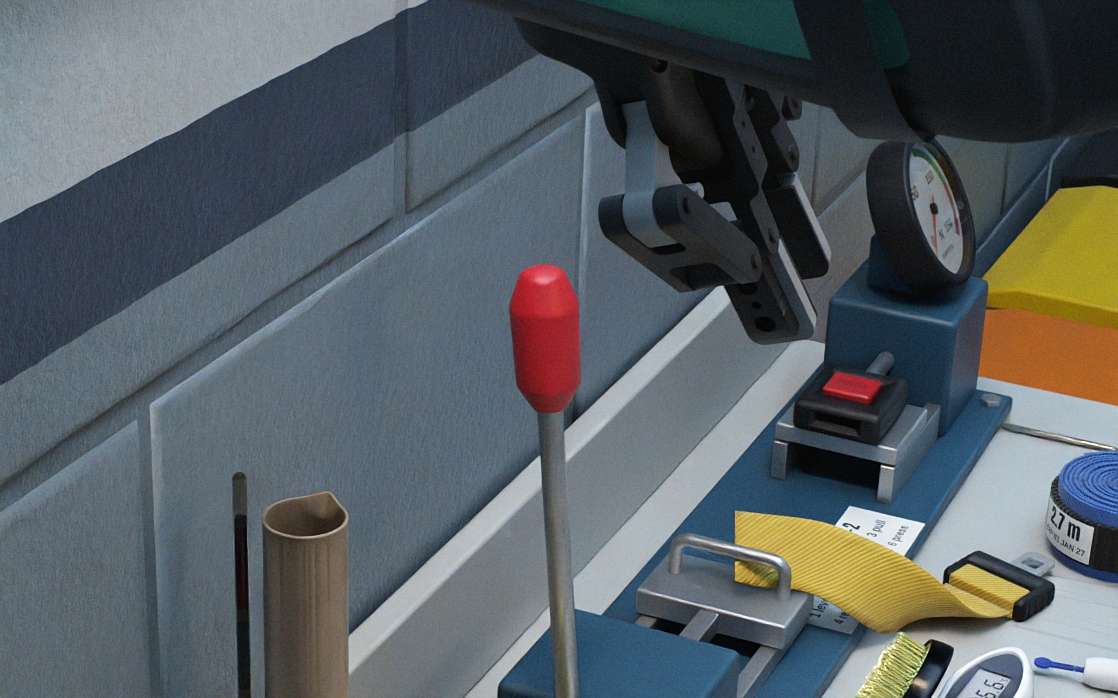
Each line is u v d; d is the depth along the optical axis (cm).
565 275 106.9
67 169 89.1
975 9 35.7
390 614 121.2
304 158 106.2
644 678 119.4
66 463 93.6
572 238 138.0
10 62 84.4
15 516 90.6
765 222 70.4
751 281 69.0
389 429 120.2
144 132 93.6
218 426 103.9
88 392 93.6
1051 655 137.5
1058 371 208.1
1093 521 144.5
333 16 106.0
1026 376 206.8
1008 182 248.4
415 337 120.9
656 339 154.9
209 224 99.7
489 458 133.2
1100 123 37.3
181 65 95.1
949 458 157.4
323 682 98.5
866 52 37.5
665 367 150.7
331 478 115.3
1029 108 36.9
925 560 147.2
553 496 110.5
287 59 103.0
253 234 103.4
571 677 114.2
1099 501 144.9
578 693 114.9
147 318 96.6
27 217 87.4
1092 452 151.2
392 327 118.2
